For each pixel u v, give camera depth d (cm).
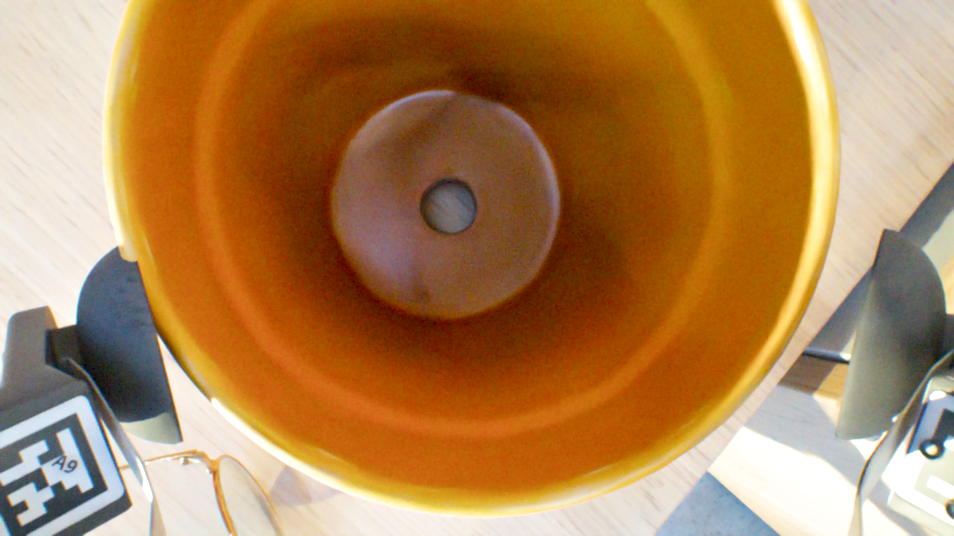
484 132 25.6
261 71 17.7
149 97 13.7
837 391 27.7
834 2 28.4
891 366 11.8
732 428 27.8
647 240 20.3
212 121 16.3
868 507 39.2
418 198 25.1
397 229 25.1
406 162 25.2
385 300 25.1
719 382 14.6
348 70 21.8
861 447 29.9
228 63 16.4
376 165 25.1
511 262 25.7
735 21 16.1
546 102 24.2
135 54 13.1
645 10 17.9
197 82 15.7
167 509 25.3
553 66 22.4
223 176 16.8
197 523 25.4
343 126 24.2
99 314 12.5
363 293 24.5
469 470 14.8
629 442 14.7
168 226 14.3
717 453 27.7
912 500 10.8
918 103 28.8
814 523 61.8
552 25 20.6
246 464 25.6
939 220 29.9
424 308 25.3
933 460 10.5
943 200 30.7
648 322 18.1
